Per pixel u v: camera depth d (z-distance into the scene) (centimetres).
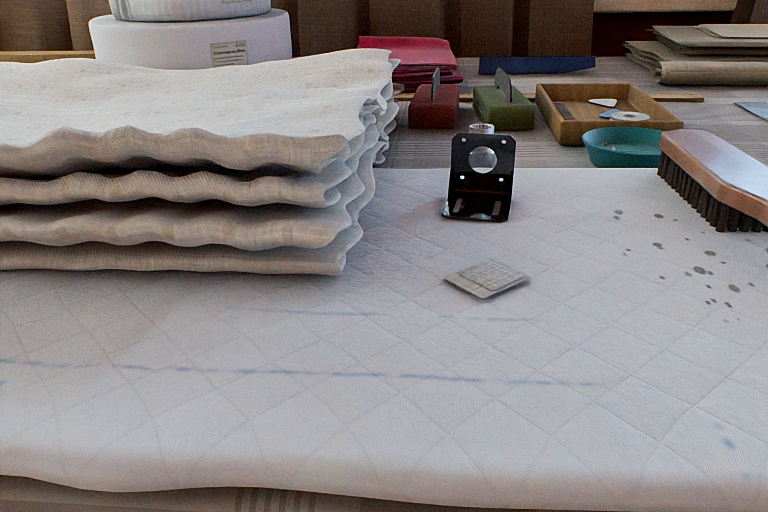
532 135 75.2
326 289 38.5
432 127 78.1
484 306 36.2
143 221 37.0
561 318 34.9
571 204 49.6
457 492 24.6
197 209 40.9
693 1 125.7
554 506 24.5
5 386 30.5
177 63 99.0
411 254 42.1
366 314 35.7
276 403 28.9
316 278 39.8
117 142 36.1
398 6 127.2
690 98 87.8
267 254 39.2
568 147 70.7
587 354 31.8
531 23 127.6
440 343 32.9
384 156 68.9
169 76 80.0
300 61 79.1
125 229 37.0
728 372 30.2
